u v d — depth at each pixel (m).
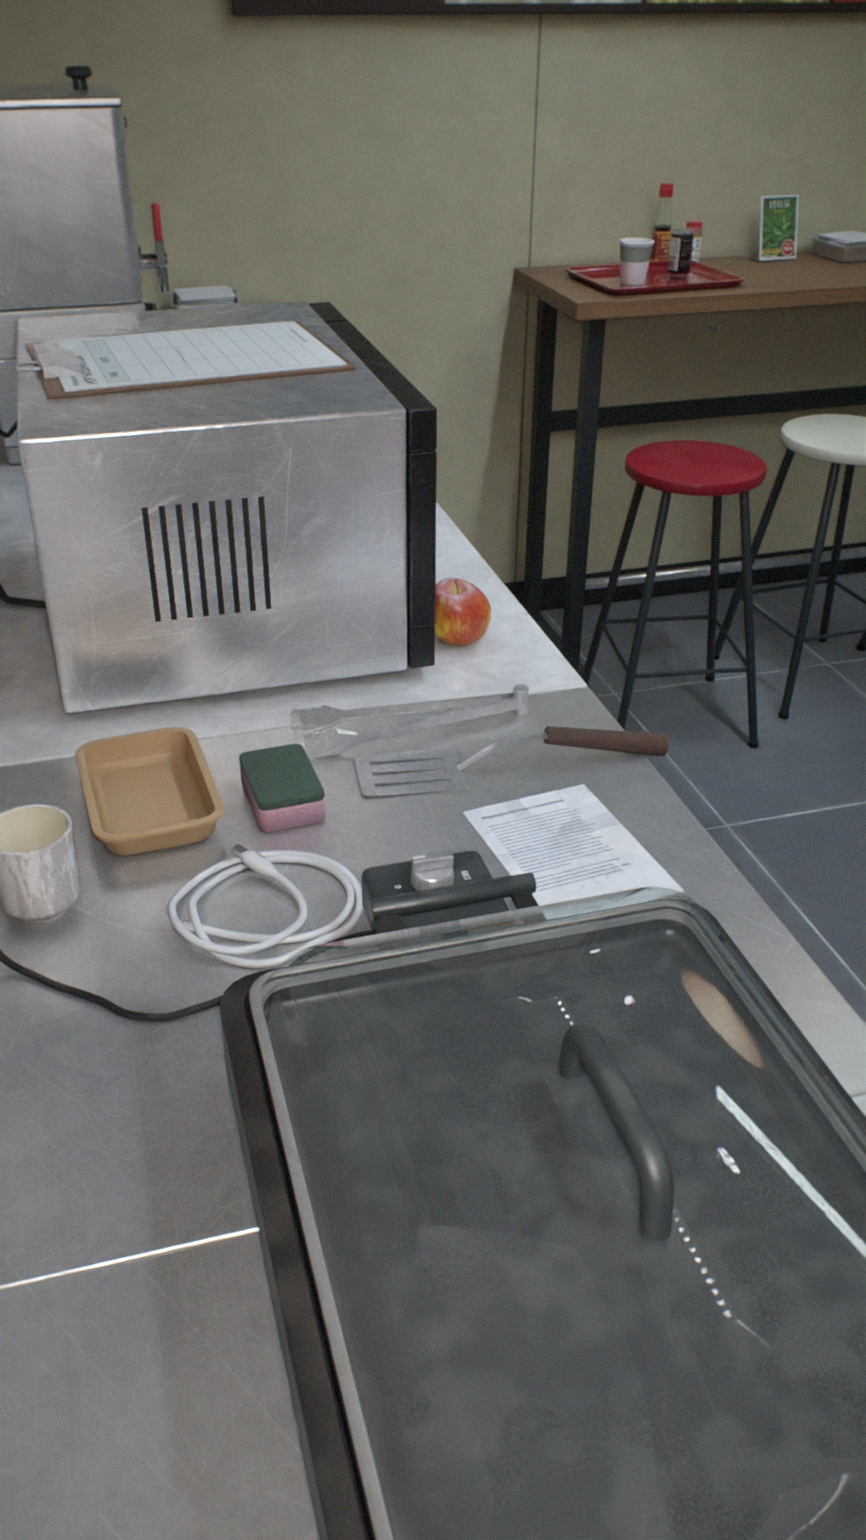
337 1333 0.608
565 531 3.526
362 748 1.249
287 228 2.917
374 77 2.803
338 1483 0.564
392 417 1.211
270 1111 0.786
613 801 1.169
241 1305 0.723
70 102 1.743
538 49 2.864
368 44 2.766
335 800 1.170
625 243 2.856
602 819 1.142
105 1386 0.681
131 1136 0.829
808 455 2.875
